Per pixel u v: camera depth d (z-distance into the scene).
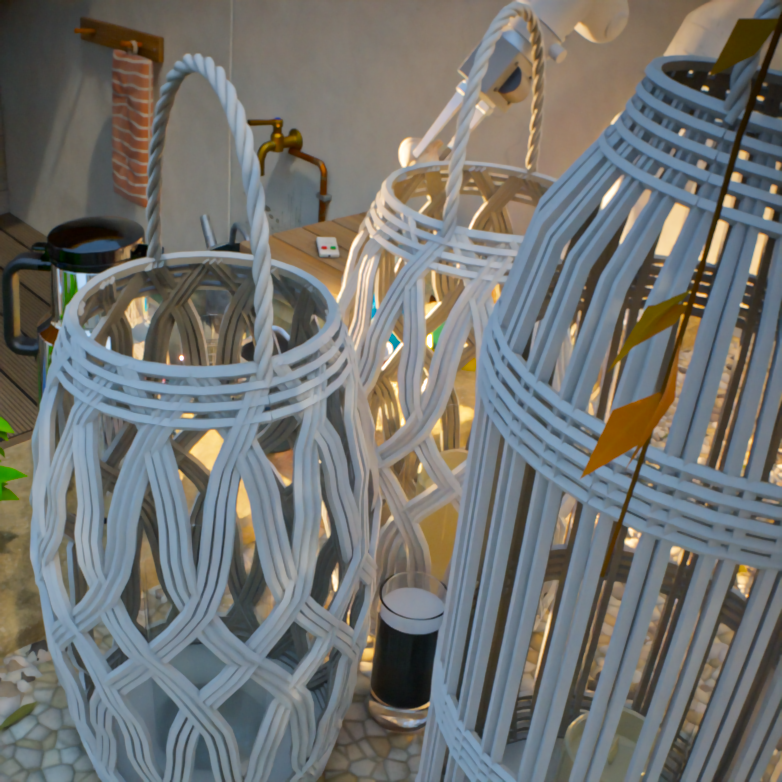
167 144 2.799
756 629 0.487
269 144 2.298
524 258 0.526
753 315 0.657
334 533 0.867
